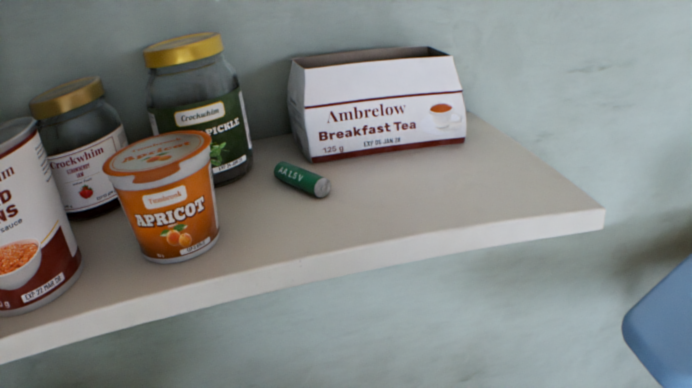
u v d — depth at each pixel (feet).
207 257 1.129
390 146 1.375
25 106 1.353
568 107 1.628
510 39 1.440
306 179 1.233
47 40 1.238
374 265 1.113
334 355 2.247
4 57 1.239
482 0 1.347
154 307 1.084
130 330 1.981
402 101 1.287
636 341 1.442
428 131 1.356
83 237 1.299
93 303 1.080
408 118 1.322
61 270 1.106
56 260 1.085
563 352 2.511
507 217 1.099
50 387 2.078
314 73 1.220
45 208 1.019
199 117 1.210
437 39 1.425
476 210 1.131
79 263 1.166
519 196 1.161
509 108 1.616
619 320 2.438
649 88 1.610
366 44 1.418
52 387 2.081
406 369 2.378
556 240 2.038
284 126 1.575
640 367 2.746
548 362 2.537
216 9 1.280
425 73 1.248
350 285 2.030
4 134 0.974
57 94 1.173
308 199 1.247
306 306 2.059
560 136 1.708
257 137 1.586
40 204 1.003
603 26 1.443
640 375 2.799
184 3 1.251
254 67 1.425
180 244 1.096
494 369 2.490
